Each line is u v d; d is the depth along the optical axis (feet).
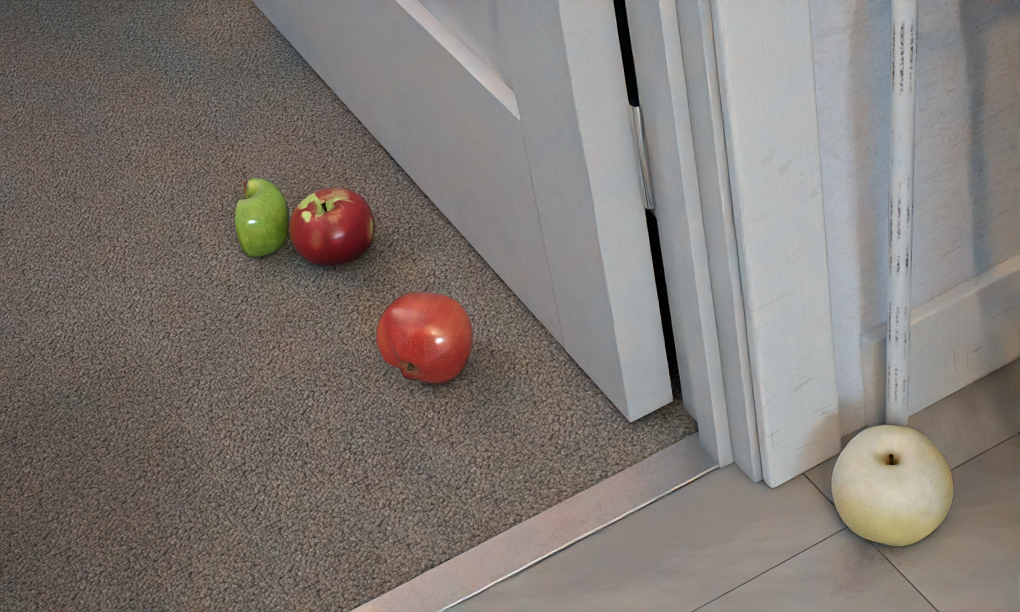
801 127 3.991
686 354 4.669
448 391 5.051
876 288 4.462
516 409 4.958
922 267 4.504
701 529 4.547
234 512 4.834
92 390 5.280
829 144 4.127
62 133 6.290
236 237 5.709
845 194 4.237
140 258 5.705
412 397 5.055
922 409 4.732
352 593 4.566
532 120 4.484
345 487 4.840
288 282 5.507
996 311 4.658
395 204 5.710
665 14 3.832
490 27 4.616
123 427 5.144
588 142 4.250
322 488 4.850
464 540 4.639
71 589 4.719
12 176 6.144
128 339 5.424
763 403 4.416
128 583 4.704
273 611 4.561
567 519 4.625
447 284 5.388
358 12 5.476
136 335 5.432
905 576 4.343
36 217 5.950
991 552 4.357
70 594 4.707
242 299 5.481
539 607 4.443
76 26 6.806
